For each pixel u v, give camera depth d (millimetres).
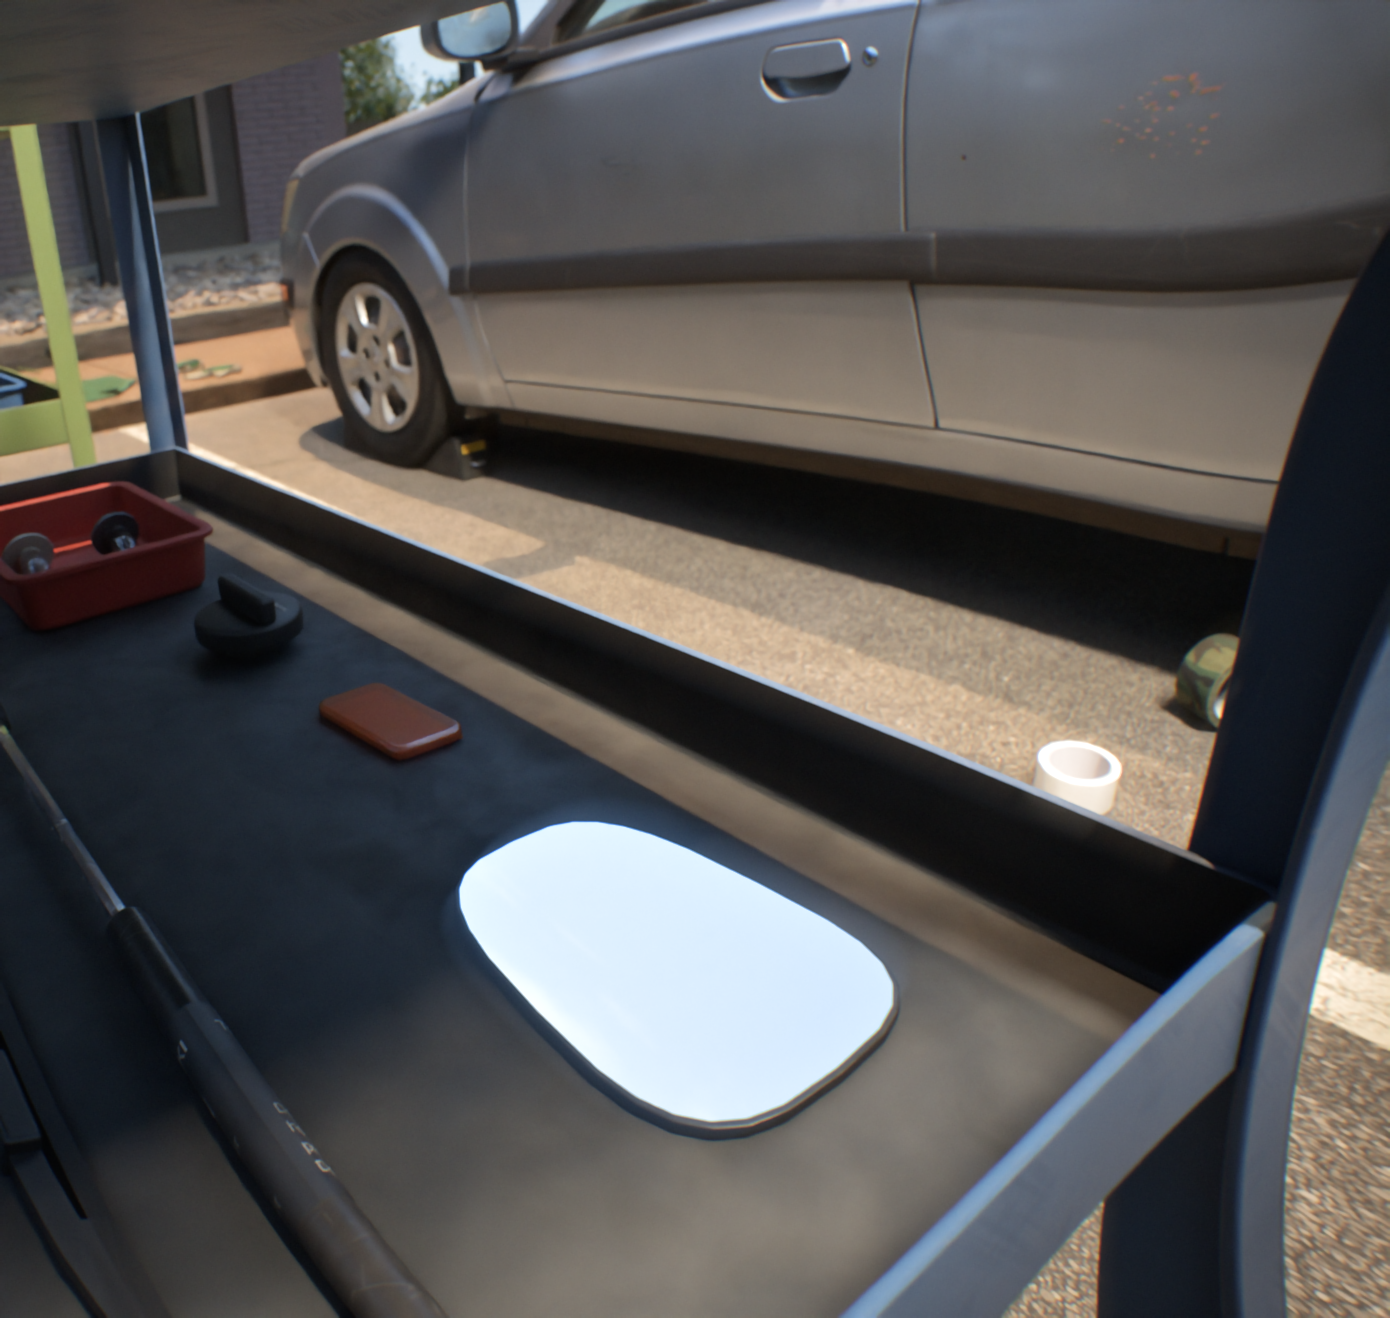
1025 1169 214
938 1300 206
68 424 1253
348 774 502
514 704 551
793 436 1750
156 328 956
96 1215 283
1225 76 1053
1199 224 1091
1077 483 1350
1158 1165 336
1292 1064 296
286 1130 294
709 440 1975
